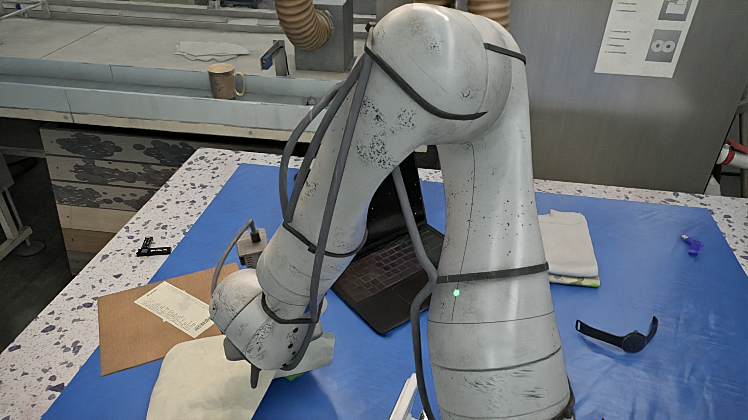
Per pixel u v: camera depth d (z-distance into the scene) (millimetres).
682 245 1310
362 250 1249
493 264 377
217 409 827
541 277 378
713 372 1002
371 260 1232
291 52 2224
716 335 1076
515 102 389
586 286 1182
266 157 1648
